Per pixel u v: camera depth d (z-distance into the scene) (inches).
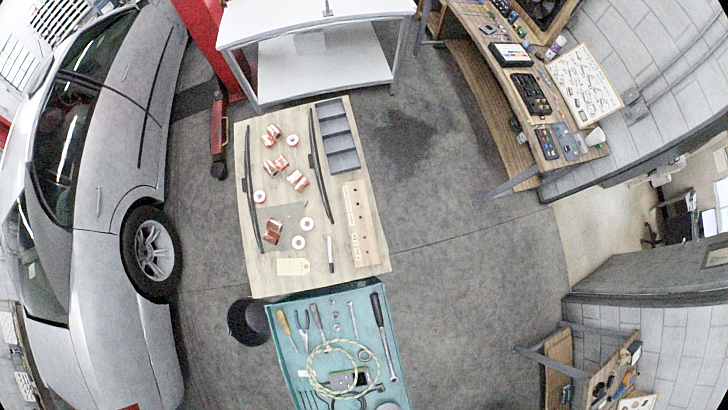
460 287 65.97
